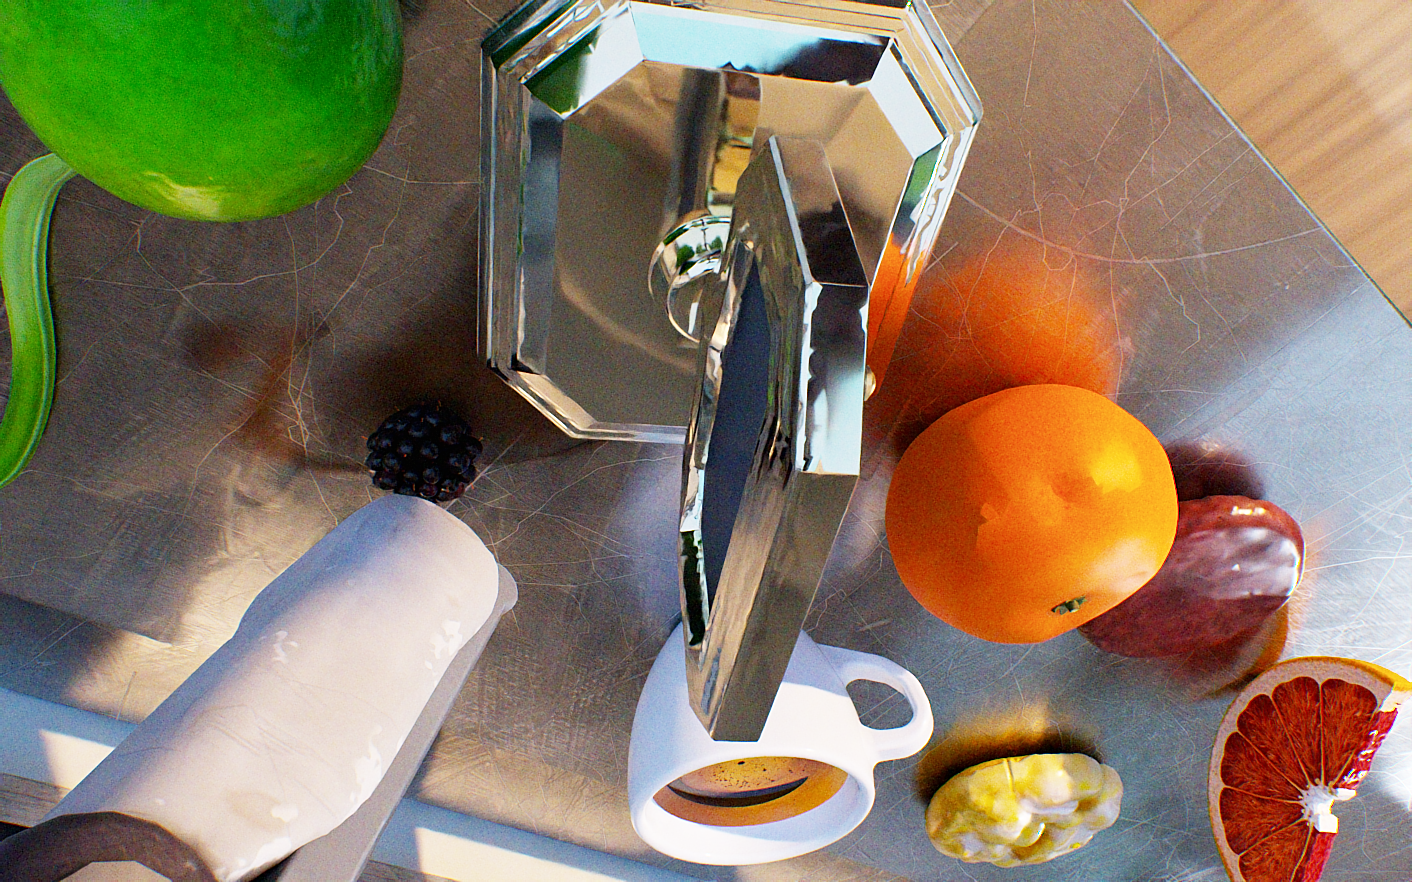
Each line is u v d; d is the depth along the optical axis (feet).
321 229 0.675
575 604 0.977
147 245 0.673
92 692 1.159
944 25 0.615
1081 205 0.712
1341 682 1.066
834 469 0.400
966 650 1.088
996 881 1.529
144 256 0.678
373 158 0.643
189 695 0.183
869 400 0.824
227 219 0.500
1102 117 0.666
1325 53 1.230
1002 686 1.145
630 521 0.901
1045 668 1.127
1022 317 0.777
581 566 0.938
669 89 0.577
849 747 0.868
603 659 1.044
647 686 0.940
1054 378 0.824
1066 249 0.737
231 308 0.712
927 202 0.664
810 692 0.882
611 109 0.582
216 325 0.721
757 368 0.540
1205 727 1.251
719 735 0.531
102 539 0.861
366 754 0.186
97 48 0.413
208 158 0.448
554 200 0.622
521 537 0.904
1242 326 0.802
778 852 0.971
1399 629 1.132
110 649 1.107
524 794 1.405
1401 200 1.389
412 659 0.209
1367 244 1.436
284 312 0.718
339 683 0.192
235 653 0.192
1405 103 1.286
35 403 0.735
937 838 1.283
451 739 1.292
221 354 0.737
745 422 0.562
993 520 0.722
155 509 0.842
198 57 0.420
